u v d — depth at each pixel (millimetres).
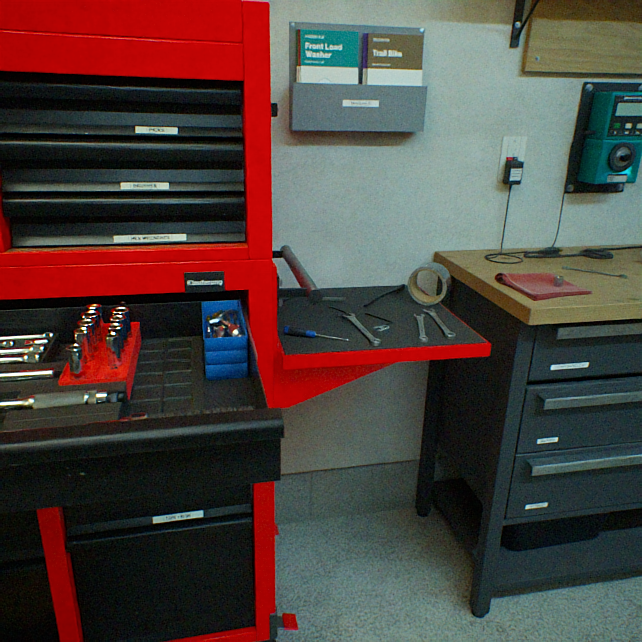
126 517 1102
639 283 1334
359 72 1393
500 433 1329
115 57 804
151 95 847
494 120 1509
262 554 1176
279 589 1600
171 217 938
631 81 1550
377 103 1379
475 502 1745
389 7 1358
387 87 1371
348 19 1348
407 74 1393
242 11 818
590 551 1616
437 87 1447
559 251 1558
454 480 1903
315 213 1497
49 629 1161
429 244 1597
